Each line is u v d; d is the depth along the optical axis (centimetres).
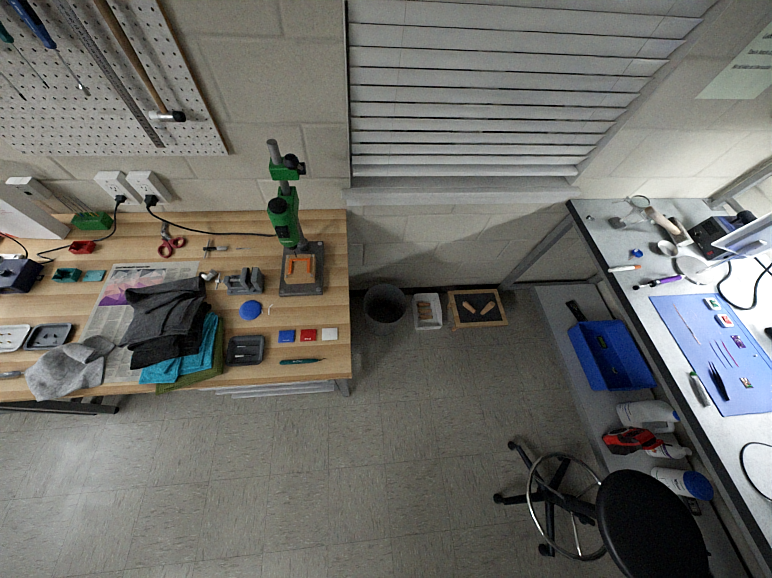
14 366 77.0
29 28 56.6
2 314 84.0
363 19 64.1
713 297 97.8
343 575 121.5
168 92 69.1
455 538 129.9
